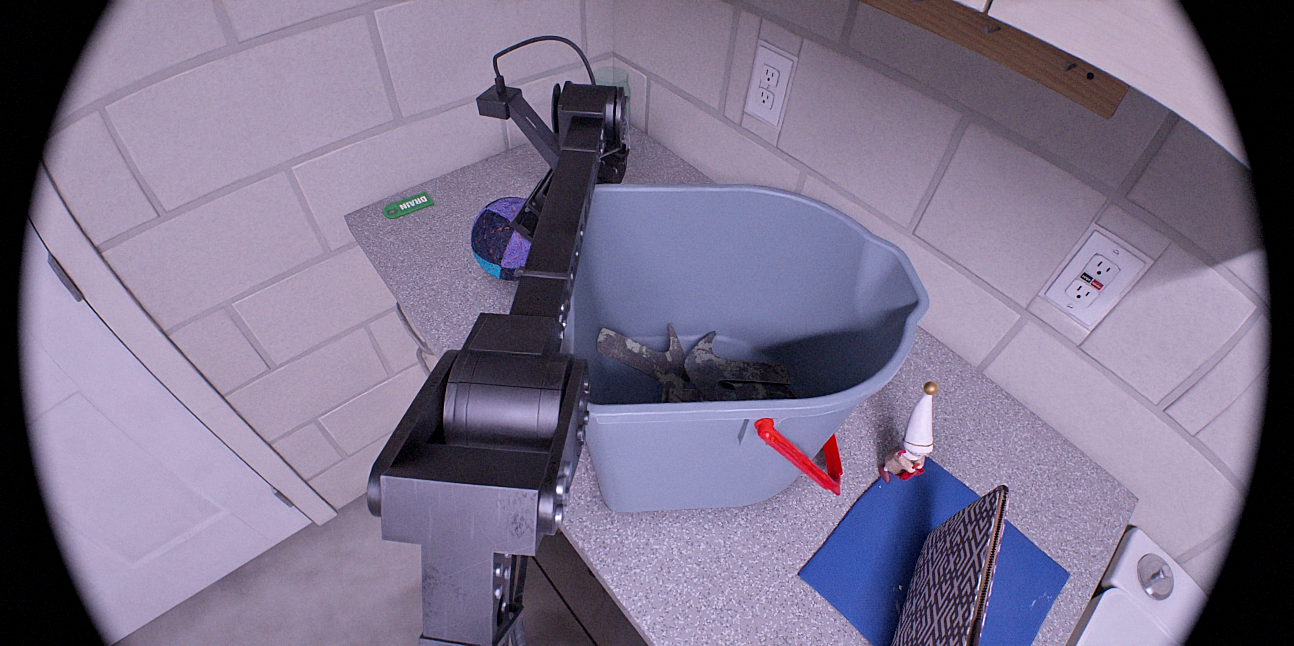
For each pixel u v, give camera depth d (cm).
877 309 58.1
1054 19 29.8
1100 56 28.7
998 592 58.6
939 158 70.8
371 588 136.6
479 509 22.5
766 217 64.1
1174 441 60.8
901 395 76.2
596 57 112.4
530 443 29.3
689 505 62.9
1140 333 59.5
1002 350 76.7
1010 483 67.9
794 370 75.9
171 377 90.4
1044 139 59.1
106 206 68.2
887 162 77.4
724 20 87.6
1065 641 55.0
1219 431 55.1
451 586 22.9
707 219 64.5
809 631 56.0
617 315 75.9
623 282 71.2
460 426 29.0
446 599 23.0
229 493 118.2
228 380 100.7
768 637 55.5
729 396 72.7
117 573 106.4
